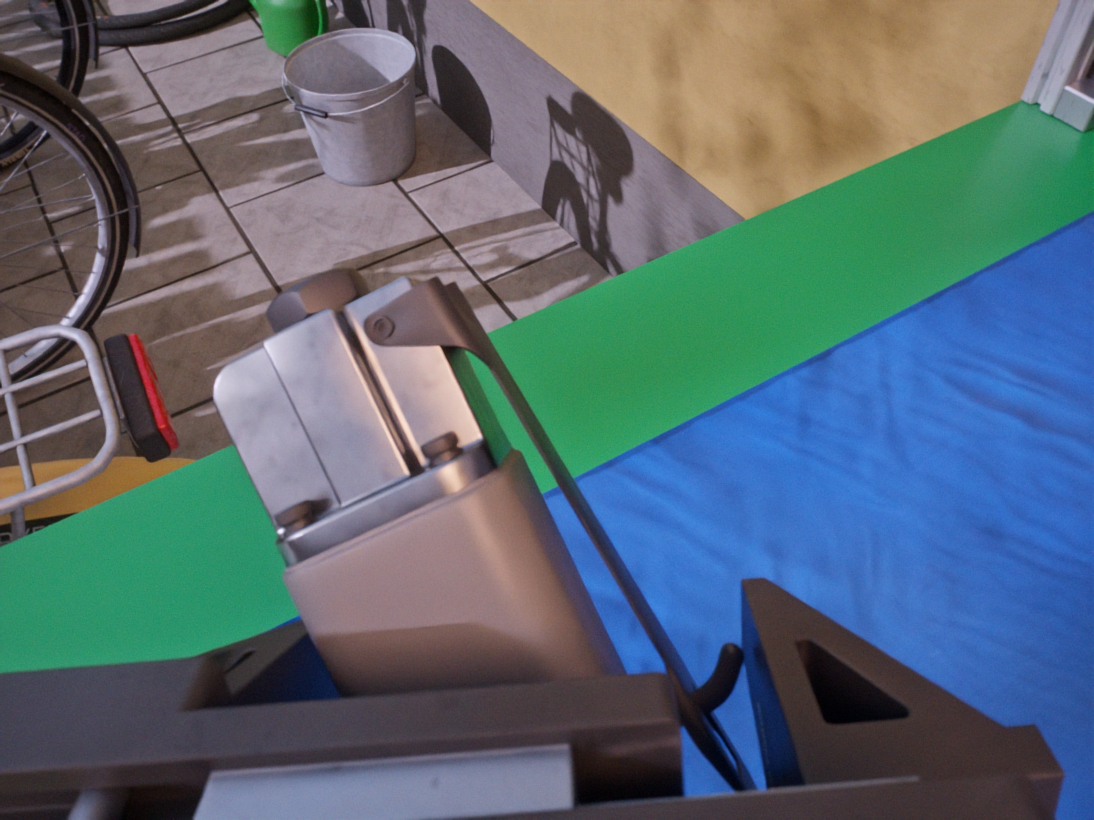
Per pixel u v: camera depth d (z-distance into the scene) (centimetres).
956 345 55.5
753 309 58.3
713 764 14.4
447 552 13.5
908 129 102.8
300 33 239.5
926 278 59.7
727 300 58.9
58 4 196.6
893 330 56.6
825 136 114.7
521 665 13.5
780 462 50.1
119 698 10.8
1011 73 88.7
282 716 10.3
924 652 42.6
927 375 54.0
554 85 170.2
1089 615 43.5
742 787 14.5
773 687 13.3
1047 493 48.2
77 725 10.5
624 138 156.6
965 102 94.7
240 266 188.9
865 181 66.9
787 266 60.9
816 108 114.0
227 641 44.2
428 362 14.2
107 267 162.4
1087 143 69.3
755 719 15.4
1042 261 60.4
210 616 45.1
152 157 216.6
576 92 164.2
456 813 9.2
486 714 10.0
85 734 10.4
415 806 9.3
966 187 66.0
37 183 211.4
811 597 44.7
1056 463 49.5
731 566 46.0
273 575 46.6
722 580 45.5
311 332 13.8
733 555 46.4
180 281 186.4
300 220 198.5
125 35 249.8
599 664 14.3
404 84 190.1
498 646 13.5
